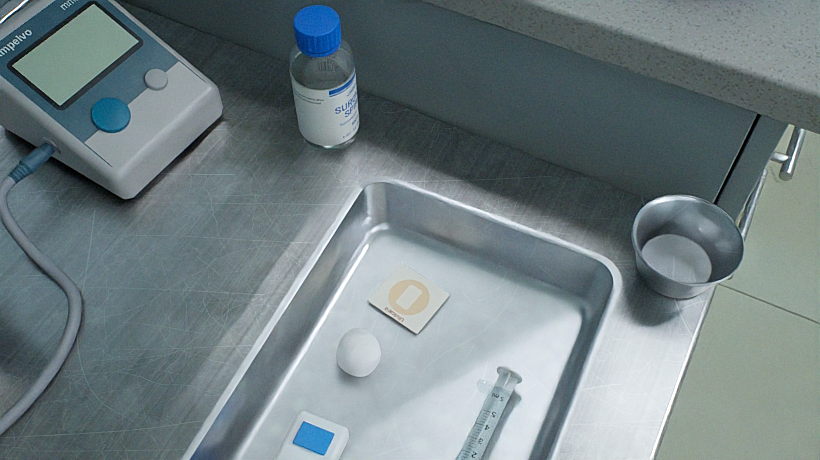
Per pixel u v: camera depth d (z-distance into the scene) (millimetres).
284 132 620
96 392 500
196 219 574
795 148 773
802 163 1555
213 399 497
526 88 596
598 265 501
